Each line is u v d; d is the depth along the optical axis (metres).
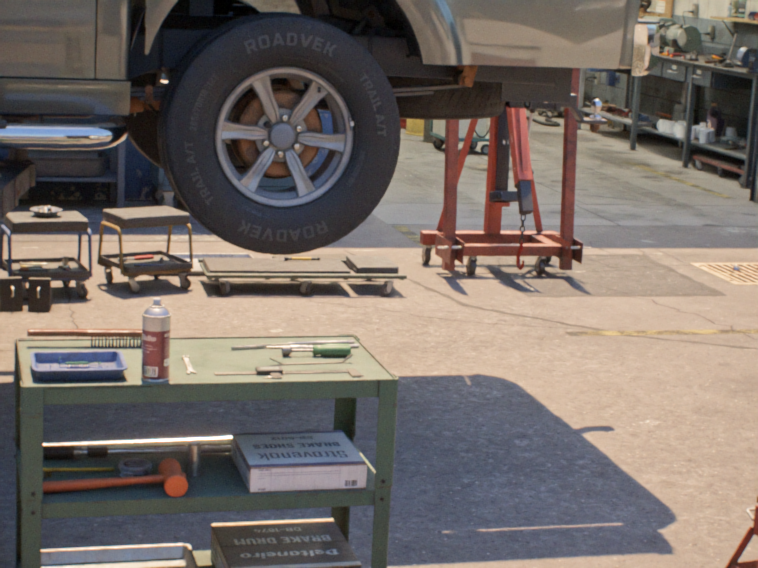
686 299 8.407
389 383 3.744
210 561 4.106
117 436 5.641
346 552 3.964
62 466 3.860
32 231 7.602
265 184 10.285
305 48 4.928
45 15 4.730
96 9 4.895
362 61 4.983
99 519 4.835
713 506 5.226
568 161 8.751
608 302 8.238
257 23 4.882
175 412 5.959
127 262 8.056
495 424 6.011
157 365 3.632
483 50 5.095
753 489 5.415
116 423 5.790
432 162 13.297
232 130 4.981
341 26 5.910
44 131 4.725
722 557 4.781
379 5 5.827
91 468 3.819
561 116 17.632
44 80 4.797
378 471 3.785
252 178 5.029
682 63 13.779
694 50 14.660
